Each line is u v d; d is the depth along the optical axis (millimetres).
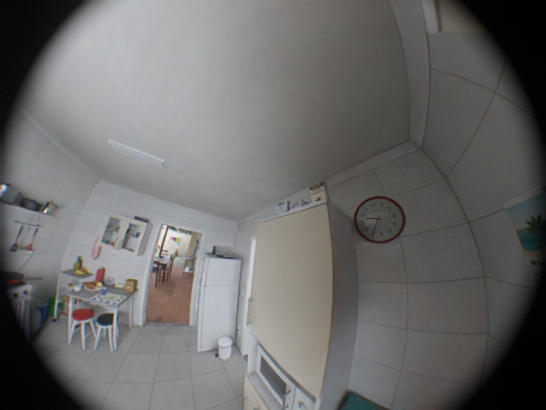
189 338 883
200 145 580
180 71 196
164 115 350
